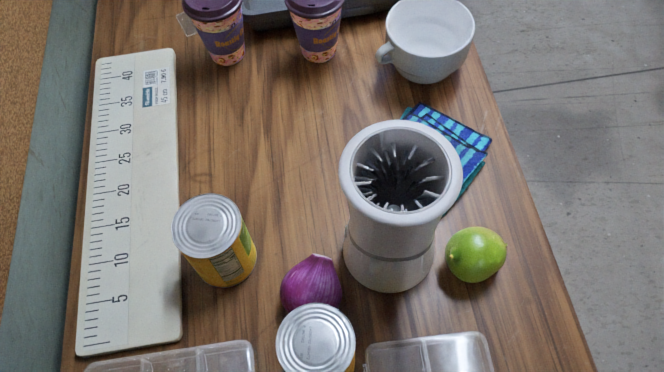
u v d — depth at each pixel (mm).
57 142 678
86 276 632
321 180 697
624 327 1413
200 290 630
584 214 1577
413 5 750
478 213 664
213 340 601
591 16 1963
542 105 1777
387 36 712
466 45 690
